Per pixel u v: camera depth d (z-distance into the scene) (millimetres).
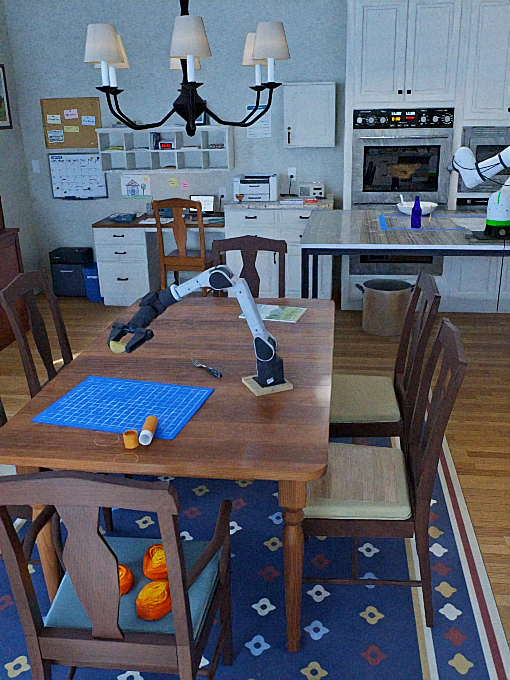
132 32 5434
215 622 2174
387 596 2270
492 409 3648
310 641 2086
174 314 2968
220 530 1604
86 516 1301
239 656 2035
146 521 2721
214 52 5404
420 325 2624
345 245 3695
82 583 1403
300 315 2894
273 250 3497
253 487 2948
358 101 4804
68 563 1375
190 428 1906
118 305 5763
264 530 2645
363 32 4646
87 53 1892
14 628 2164
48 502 1280
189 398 2097
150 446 1809
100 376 2295
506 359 4350
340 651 2044
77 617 1589
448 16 4529
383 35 4627
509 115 4699
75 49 5542
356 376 2968
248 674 1969
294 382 2206
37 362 4499
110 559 1356
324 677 1951
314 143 5345
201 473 1709
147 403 2068
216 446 1801
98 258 5555
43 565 2045
